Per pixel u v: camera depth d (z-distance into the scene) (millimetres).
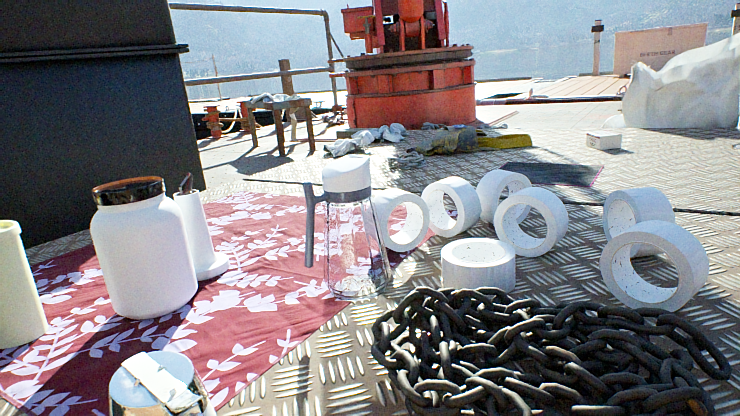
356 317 636
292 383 514
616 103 3560
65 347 630
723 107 1696
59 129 1333
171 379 335
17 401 527
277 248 912
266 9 4108
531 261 753
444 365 451
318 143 3021
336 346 575
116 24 1372
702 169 1167
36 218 1338
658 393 376
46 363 597
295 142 3160
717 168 1163
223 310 689
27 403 522
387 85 2919
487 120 3186
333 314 648
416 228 856
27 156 1299
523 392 414
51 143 1328
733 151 1310
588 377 420
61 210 1372
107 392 528
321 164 1679
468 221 856
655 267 694
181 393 323
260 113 6326
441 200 934
